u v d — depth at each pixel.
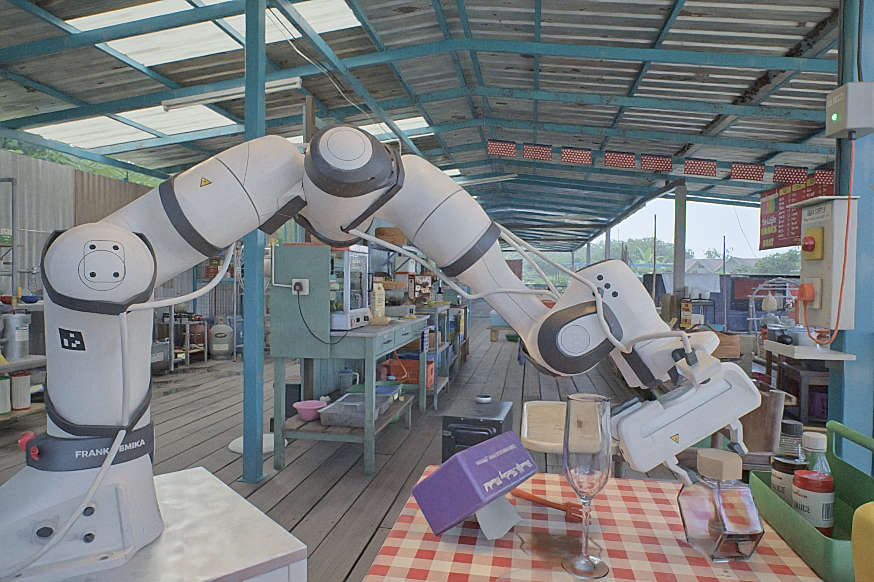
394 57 4.335
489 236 0.789
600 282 0.762
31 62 4.049
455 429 2.705
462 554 0.732
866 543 0.413
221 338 7.269
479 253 0.783
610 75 4.751
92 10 3.514
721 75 4.483
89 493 0.593
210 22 3.793
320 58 4.494
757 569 0.704
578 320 0.740
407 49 4.316
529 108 5.949
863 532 0.416
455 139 7.351
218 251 0.737
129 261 0.598
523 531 0.802
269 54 4.336
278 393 3.177
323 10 3.759
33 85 4.344
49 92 4.488
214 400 4.940
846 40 1.543
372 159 0.721
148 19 3.513
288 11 3.328
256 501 2.729
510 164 8.407
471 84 5.412
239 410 4.587
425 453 3.511
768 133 5.767
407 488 2.918
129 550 0.643
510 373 6.555
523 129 6.818
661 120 5.775
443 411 4.627
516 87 5.347
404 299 5.649
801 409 4.345
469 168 9.243
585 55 4.092
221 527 0.726
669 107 5.000
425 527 0.811
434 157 8.241
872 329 1.518
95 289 0.580
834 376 1.577
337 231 0.813
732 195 8.873
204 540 0.690
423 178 0.786
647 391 5.580
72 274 0.571
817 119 4.798
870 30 1.505
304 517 2.580
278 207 0.775
